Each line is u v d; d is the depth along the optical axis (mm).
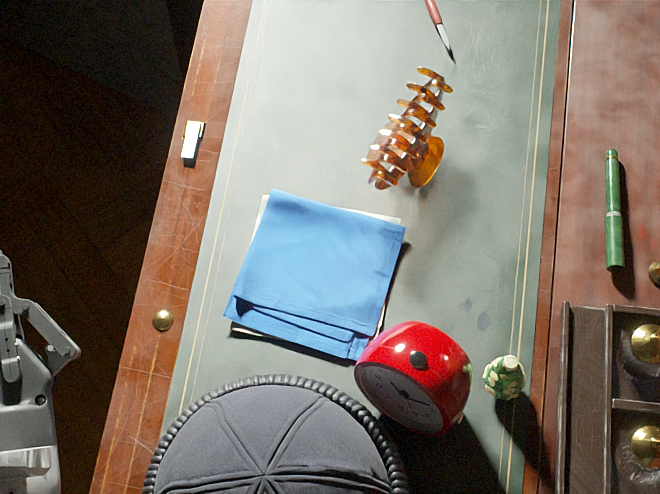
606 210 1109
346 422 954
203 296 1083
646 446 958
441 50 1195
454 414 968
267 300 1070
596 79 1179
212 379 1049
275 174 1136
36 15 1888
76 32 1870
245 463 893
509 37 1201
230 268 1095
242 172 1137
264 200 1111
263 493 882
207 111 1167
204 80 1182
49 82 2072
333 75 1183
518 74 1182
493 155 1143
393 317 1073
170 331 1070
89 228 1953
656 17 1211
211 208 1121
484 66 1186
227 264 1096
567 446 1010
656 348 993
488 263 1095
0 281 932
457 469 1014
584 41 1198
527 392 1043
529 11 1214
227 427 916
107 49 1867
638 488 995
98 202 1974
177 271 1095
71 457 1792
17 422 889
